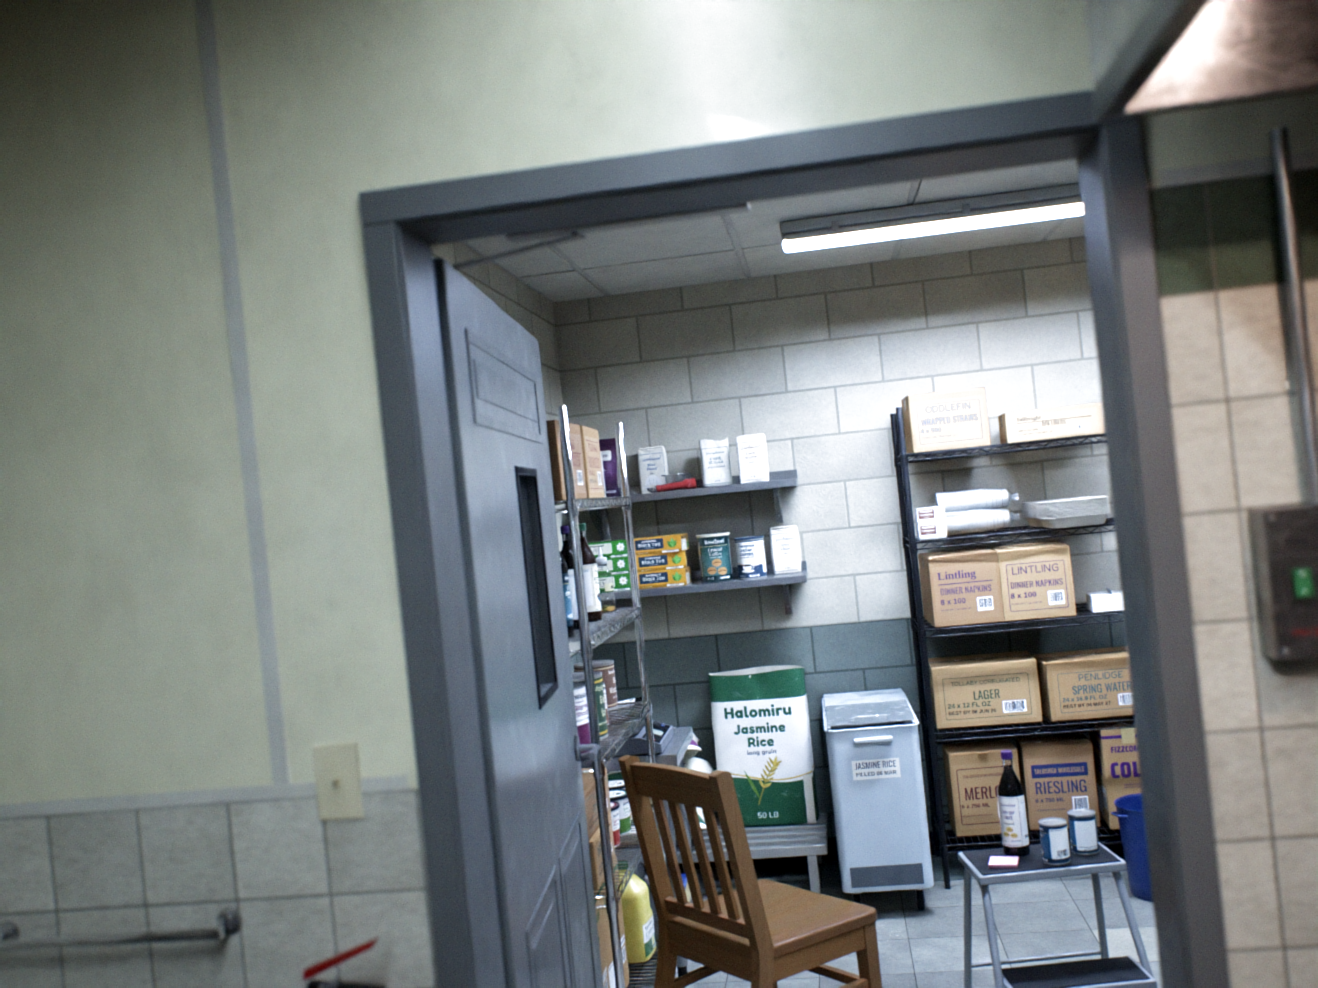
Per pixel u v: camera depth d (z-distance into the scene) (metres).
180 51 1.907
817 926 3.218
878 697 5.068
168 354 1.914
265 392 1.893
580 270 4.802
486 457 2.291
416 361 1.874
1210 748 1.711
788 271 5.262
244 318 1.897
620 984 3.190
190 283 1.908
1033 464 5.179
